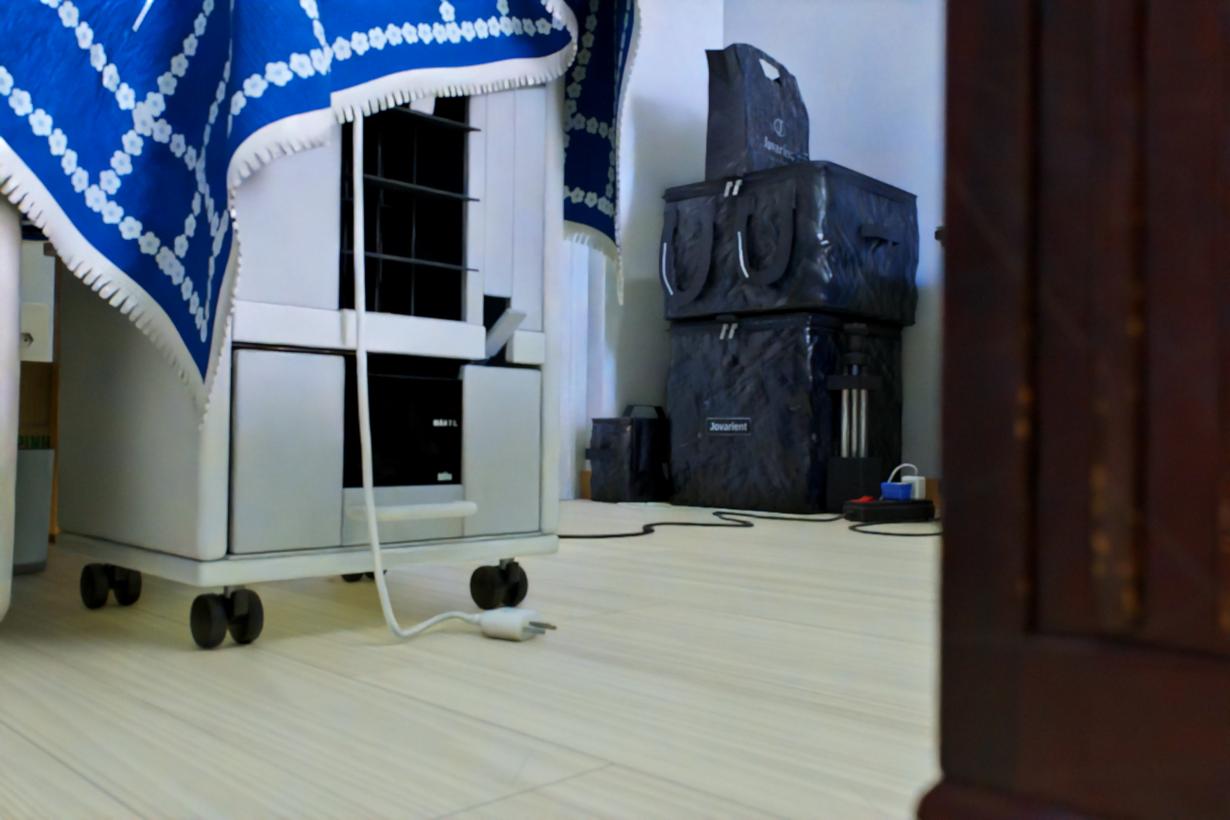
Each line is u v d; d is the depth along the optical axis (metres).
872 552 1.465
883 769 0.507
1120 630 0.136
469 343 0.891
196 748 0.525
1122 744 0.133
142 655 0.738
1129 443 0.133
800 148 2.567
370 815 0.437
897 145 2.504
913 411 2.460
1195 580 0.130
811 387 2.145
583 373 2.585
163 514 0.766
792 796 0.467
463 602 0.986
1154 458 0.133
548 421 0.955
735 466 2.256
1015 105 0.144
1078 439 0.140
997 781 0.144
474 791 0.468
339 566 0.800
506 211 0.926
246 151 0.633
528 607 0.963
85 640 0.787
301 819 0.432
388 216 1.096
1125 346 0.134
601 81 1.033
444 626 0.864
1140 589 0.134
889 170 2.518
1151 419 0.134
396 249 0.925
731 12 2.869
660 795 0.466
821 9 2.664
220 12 0.717
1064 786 0.138
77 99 0.698
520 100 0.938
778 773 0.499
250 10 0.654
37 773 0.484
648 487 2.445
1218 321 0.128
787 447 2.155
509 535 0.923
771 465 2.189
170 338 0.750
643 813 0.444
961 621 0.148
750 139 2.339
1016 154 0.144
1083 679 0.136
